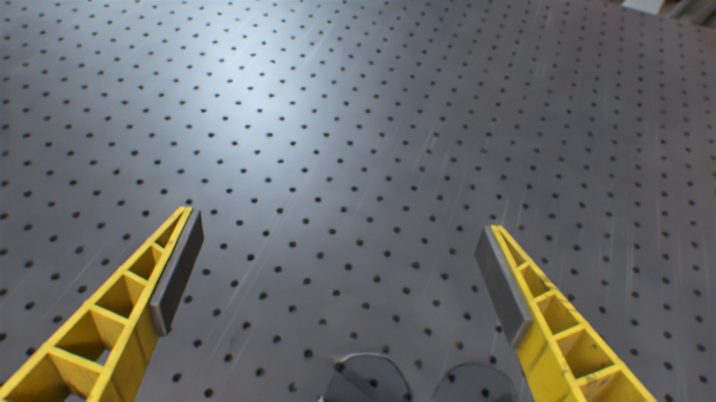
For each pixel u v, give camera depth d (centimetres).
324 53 49.5
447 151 42.4
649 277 36.0
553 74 50.4
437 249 36.1
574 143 44.2
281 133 42.1
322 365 30.2
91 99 42.8
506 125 45.0
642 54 53.9
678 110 48.4
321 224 36.6
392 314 32.6
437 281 34.4
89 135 40.5
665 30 57.4
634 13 59.2
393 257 35.3
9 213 35.1
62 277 32.4
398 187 39.4
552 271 35.7
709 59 54.4
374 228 36.8
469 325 32.6
